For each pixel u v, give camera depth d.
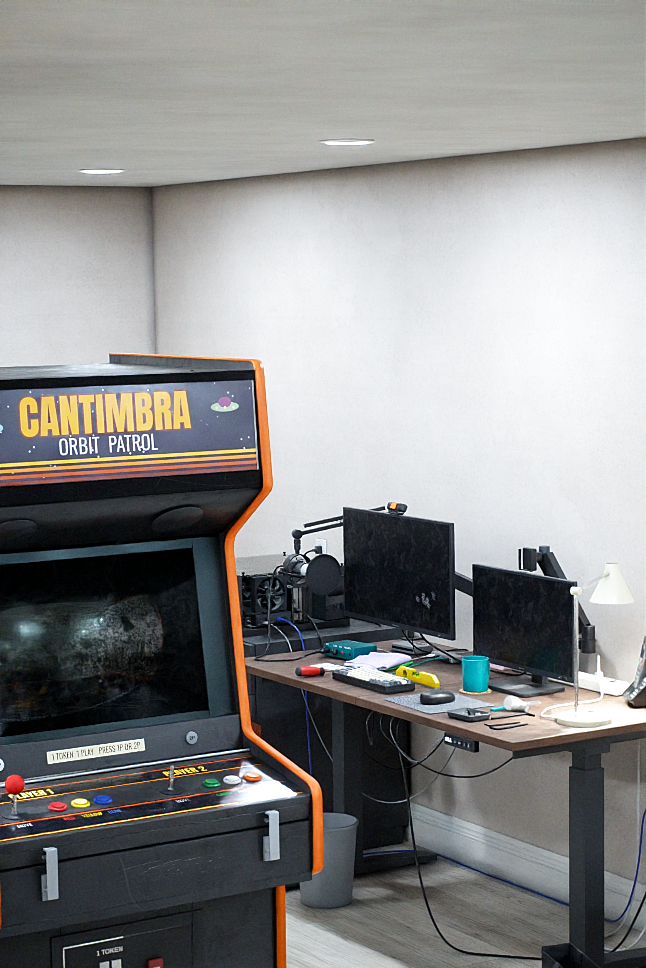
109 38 3.499
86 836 3.673
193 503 3.963
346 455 7.611
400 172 7.207
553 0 3.101
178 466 3.907
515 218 6.677
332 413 7.674
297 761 7.121
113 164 7.116
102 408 3.828
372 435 7.458
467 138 6.068
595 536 6.437
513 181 6.674
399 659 6.632
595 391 6.394
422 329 7.154
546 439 6.613
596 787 5.847
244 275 8.155
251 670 6.708
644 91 4.627
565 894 6.652
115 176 7.895
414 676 6.378
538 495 6.666
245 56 3.804
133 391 3.861
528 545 6.726
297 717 7.108
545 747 5.717
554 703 6.053
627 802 6.386
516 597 6.252
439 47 3.702
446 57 3.869
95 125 5.384
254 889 3.865
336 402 7.647
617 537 6.349
